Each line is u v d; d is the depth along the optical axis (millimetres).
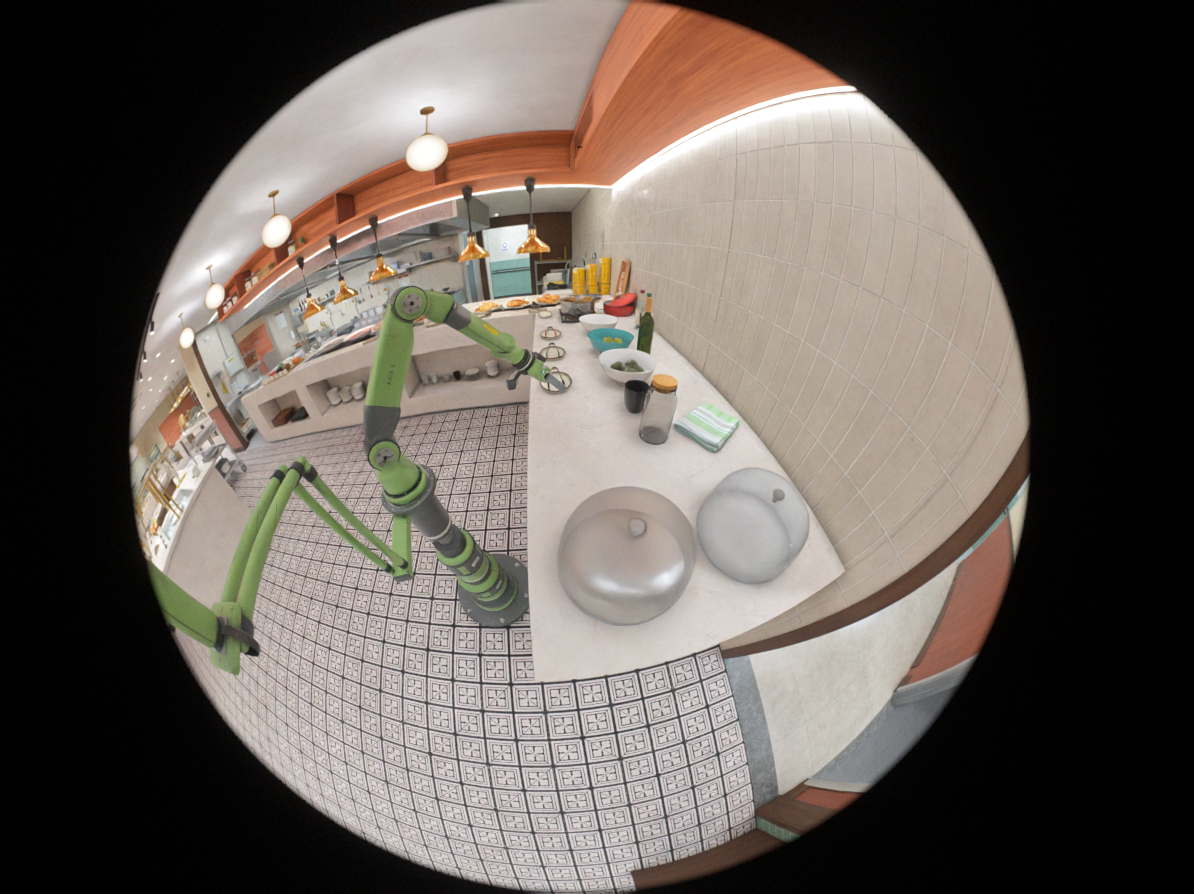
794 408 611
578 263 4463
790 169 290
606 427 823
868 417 359
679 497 618
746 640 769
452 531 790
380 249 3105
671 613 412
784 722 521
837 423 458
